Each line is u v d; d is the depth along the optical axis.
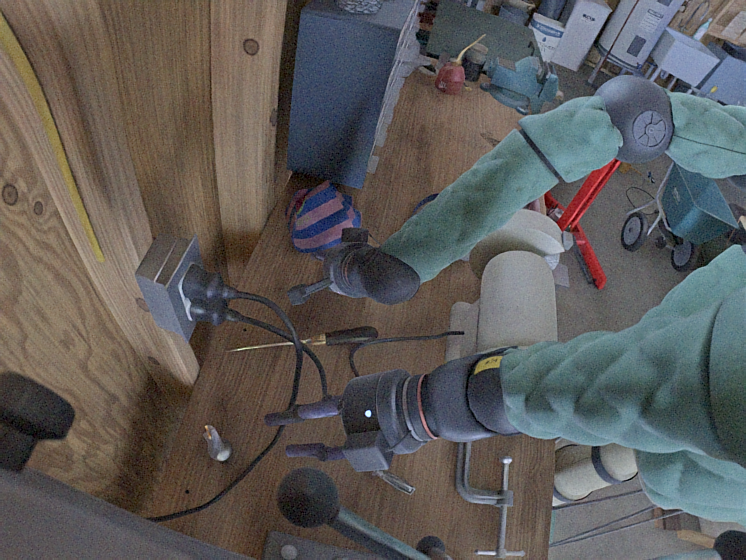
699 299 0.503
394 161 1.033
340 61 0.663
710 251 2.319
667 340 0.170
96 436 0.495
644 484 0.519
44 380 0.362
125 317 0.486
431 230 0.479
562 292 2.099
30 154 0.275
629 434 0.194
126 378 0.572
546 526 0.609
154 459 0.741
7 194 0.263
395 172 1.010
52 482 0.083
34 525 0.054
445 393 0.372
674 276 2.397
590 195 1.954
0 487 0.056
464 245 0.482
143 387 0.643
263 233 0.834
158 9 0.373
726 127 0.349
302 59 0.669
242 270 0.965
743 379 0.122
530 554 0.579
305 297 0.632
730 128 0.349
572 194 2.602
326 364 0.707
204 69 0.547
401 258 0.511
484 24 1.800
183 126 0.552
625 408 0.189
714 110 0.356
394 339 0.752
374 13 0.623
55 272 0.354
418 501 0.607
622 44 3.462
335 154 0.827
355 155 0.821
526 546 0.586
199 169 0.659
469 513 0.607
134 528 0.064
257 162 0.697
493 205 0.445
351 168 0.849
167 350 0.539
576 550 1.372
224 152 0.690
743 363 0.124
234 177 0.734
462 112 1.235
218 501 0.548
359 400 0.392
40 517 0.055
